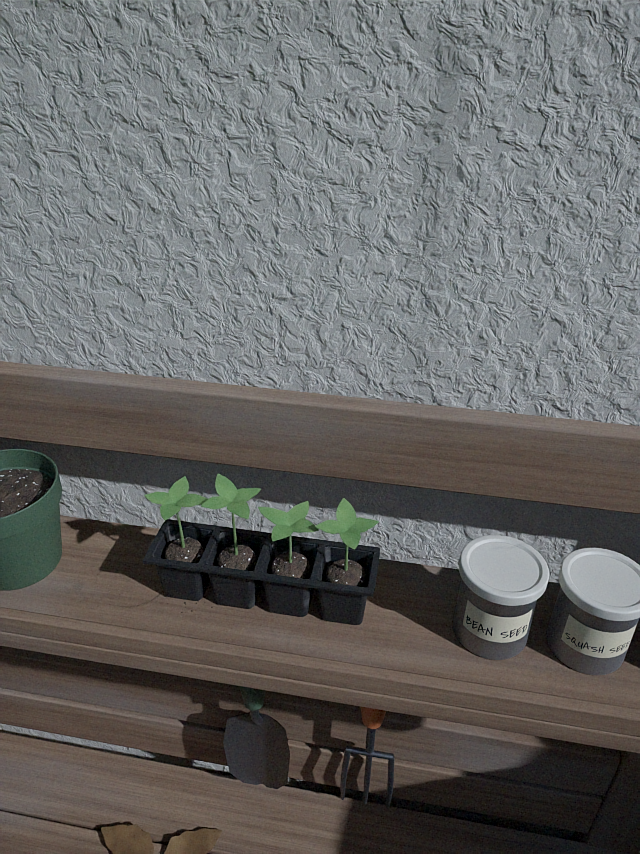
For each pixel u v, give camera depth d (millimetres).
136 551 633
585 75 437
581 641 511
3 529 540
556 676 523
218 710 822
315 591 594
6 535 544
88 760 909
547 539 646
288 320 570
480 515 645
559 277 510
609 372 544
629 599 492
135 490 709
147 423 601
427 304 540
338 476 595
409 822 846
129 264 569
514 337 542
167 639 525
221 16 457
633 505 555
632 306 512
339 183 502
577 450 537
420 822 846
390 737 788
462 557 524
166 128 503
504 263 512
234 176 513
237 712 817
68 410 610
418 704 506
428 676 499
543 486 561
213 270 558
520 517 637
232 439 594
